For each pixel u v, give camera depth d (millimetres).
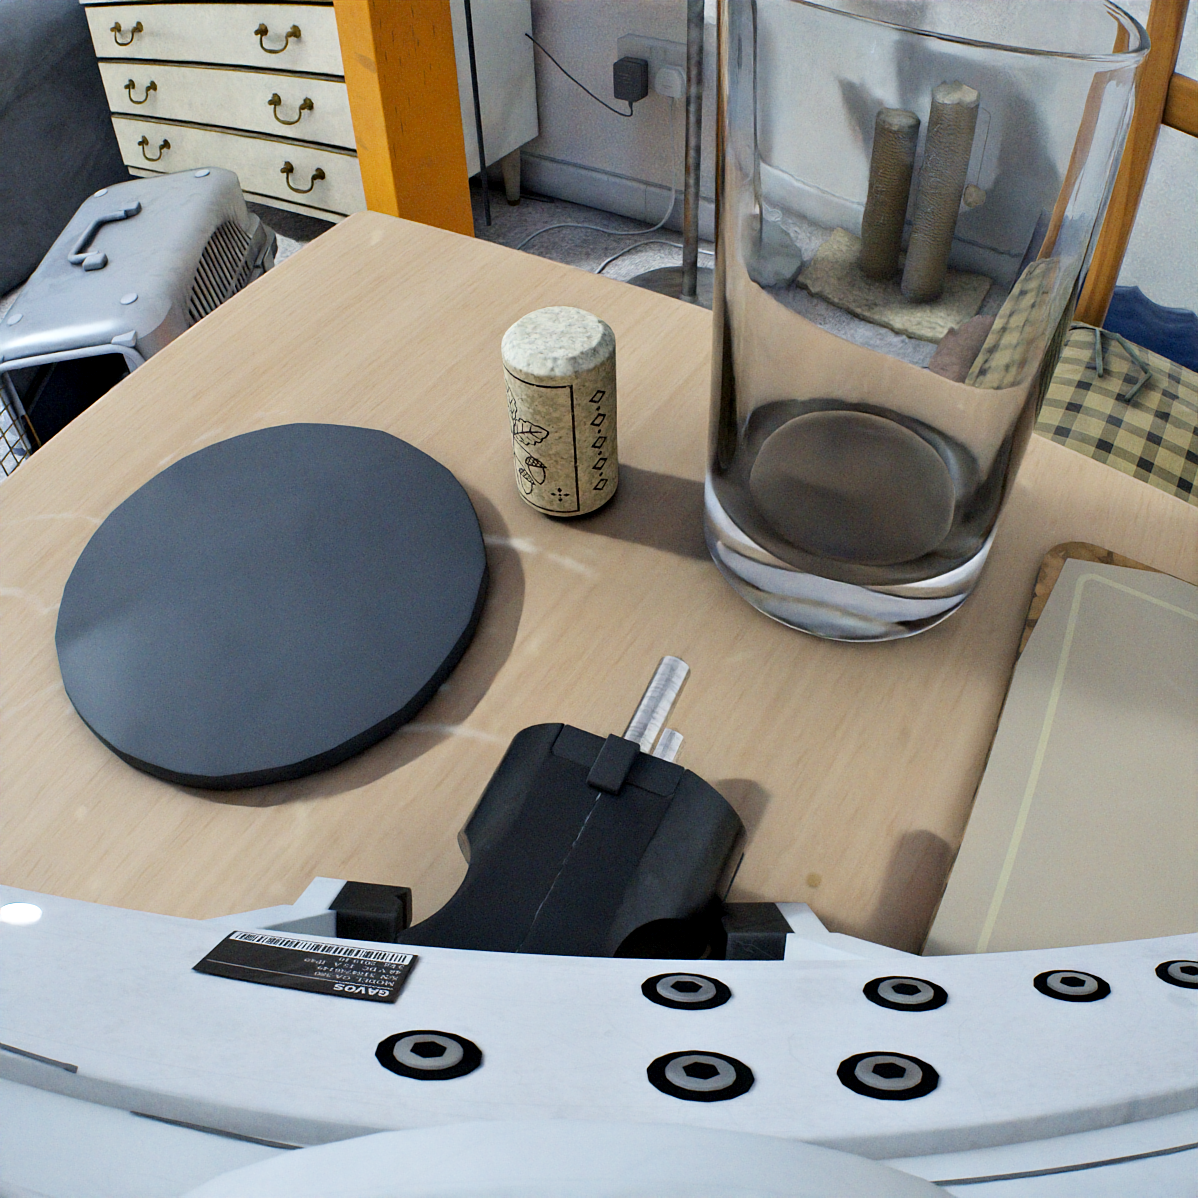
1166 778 170
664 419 244
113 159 1814
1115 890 156
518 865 130
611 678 195
